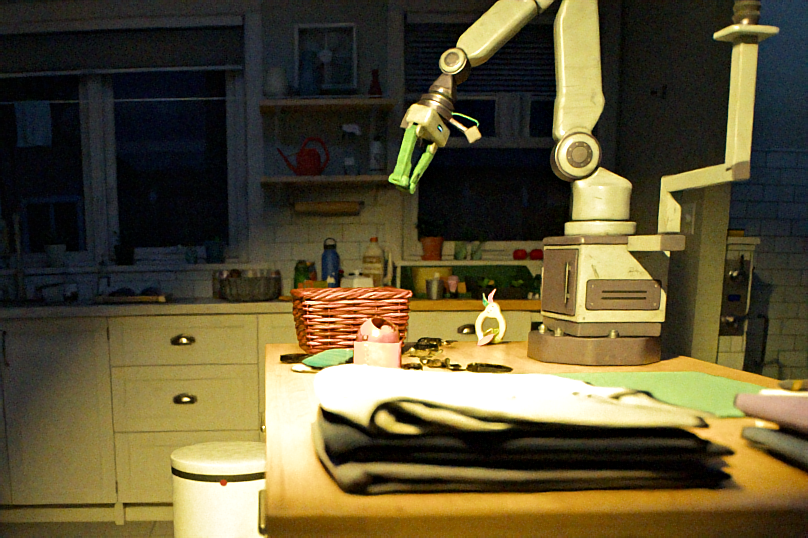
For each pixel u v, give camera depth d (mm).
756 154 4046
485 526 705
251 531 2348
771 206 4108
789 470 807
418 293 3842
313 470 835
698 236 3329
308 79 3826
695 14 3247
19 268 4162
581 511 702
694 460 811
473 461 797
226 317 3693
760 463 836
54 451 3855
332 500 732
